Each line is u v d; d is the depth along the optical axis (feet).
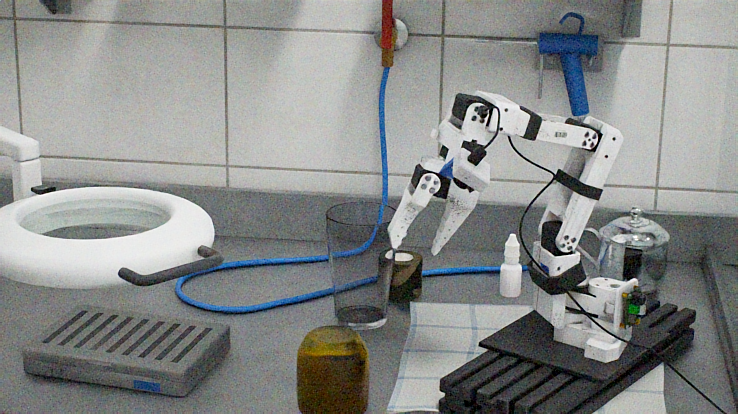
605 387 5.421
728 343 5.815
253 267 6.678
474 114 5.071
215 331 5.736
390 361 5.750
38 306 6.218
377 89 6.796
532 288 6.485
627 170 6.766
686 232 6.767
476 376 5.310
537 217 6.834
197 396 5.439
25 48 6.949
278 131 6.919
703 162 6.709
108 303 6.259
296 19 6.742
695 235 6.766
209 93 6.904
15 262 4.061
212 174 7.027
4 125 7.083
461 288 6.473
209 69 6.868
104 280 4.034
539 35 6.608
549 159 6.796
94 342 5.623
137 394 5.448
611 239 6.333
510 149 6.805
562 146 6.769
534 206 6.822
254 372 5.639
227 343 5.783
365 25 6.710
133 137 7.019
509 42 6.500
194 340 5.651
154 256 4.088
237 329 6.021
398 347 5.875
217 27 6.801
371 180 6.936
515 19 6.616
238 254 6.831
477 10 6.625
